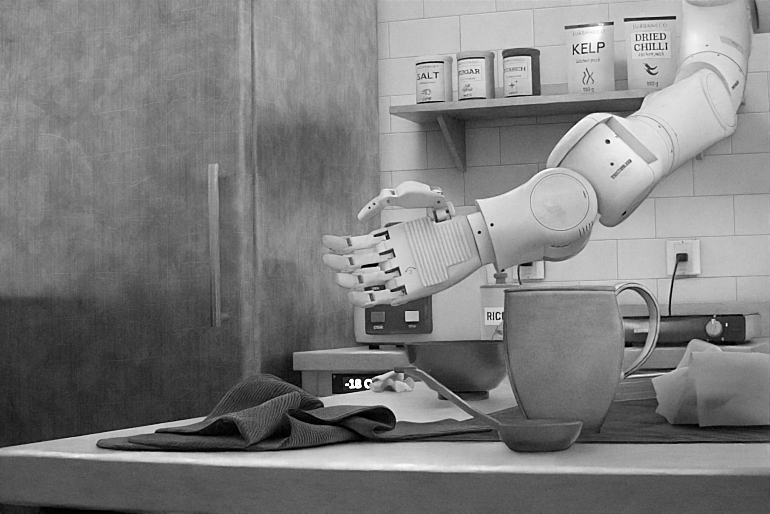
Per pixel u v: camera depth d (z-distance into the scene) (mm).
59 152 3147
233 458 911
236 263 2975
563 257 1466
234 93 2988
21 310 3174
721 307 3375
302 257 3245
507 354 1005
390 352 2999
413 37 3703
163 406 3031
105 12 3113
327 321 3368
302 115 3268
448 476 852
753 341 3079
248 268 2985
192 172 3019
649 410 1213
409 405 1375
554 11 3566
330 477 880
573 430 911
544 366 978
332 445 989
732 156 3394
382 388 1588
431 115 3528
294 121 3225
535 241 1399
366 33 3660
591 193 1398
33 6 3188
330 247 1397
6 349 3187
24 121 3185
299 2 3268
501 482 840
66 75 3146
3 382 3188
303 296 3243
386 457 904
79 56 3135
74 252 3124
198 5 3026
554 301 977
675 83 1698
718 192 3404
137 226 3065
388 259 1435
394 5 3725
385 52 3731
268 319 3068
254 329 3007
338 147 3463
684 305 3409
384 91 3729
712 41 1787
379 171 3717
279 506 893
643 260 3469
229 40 2996
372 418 1040
